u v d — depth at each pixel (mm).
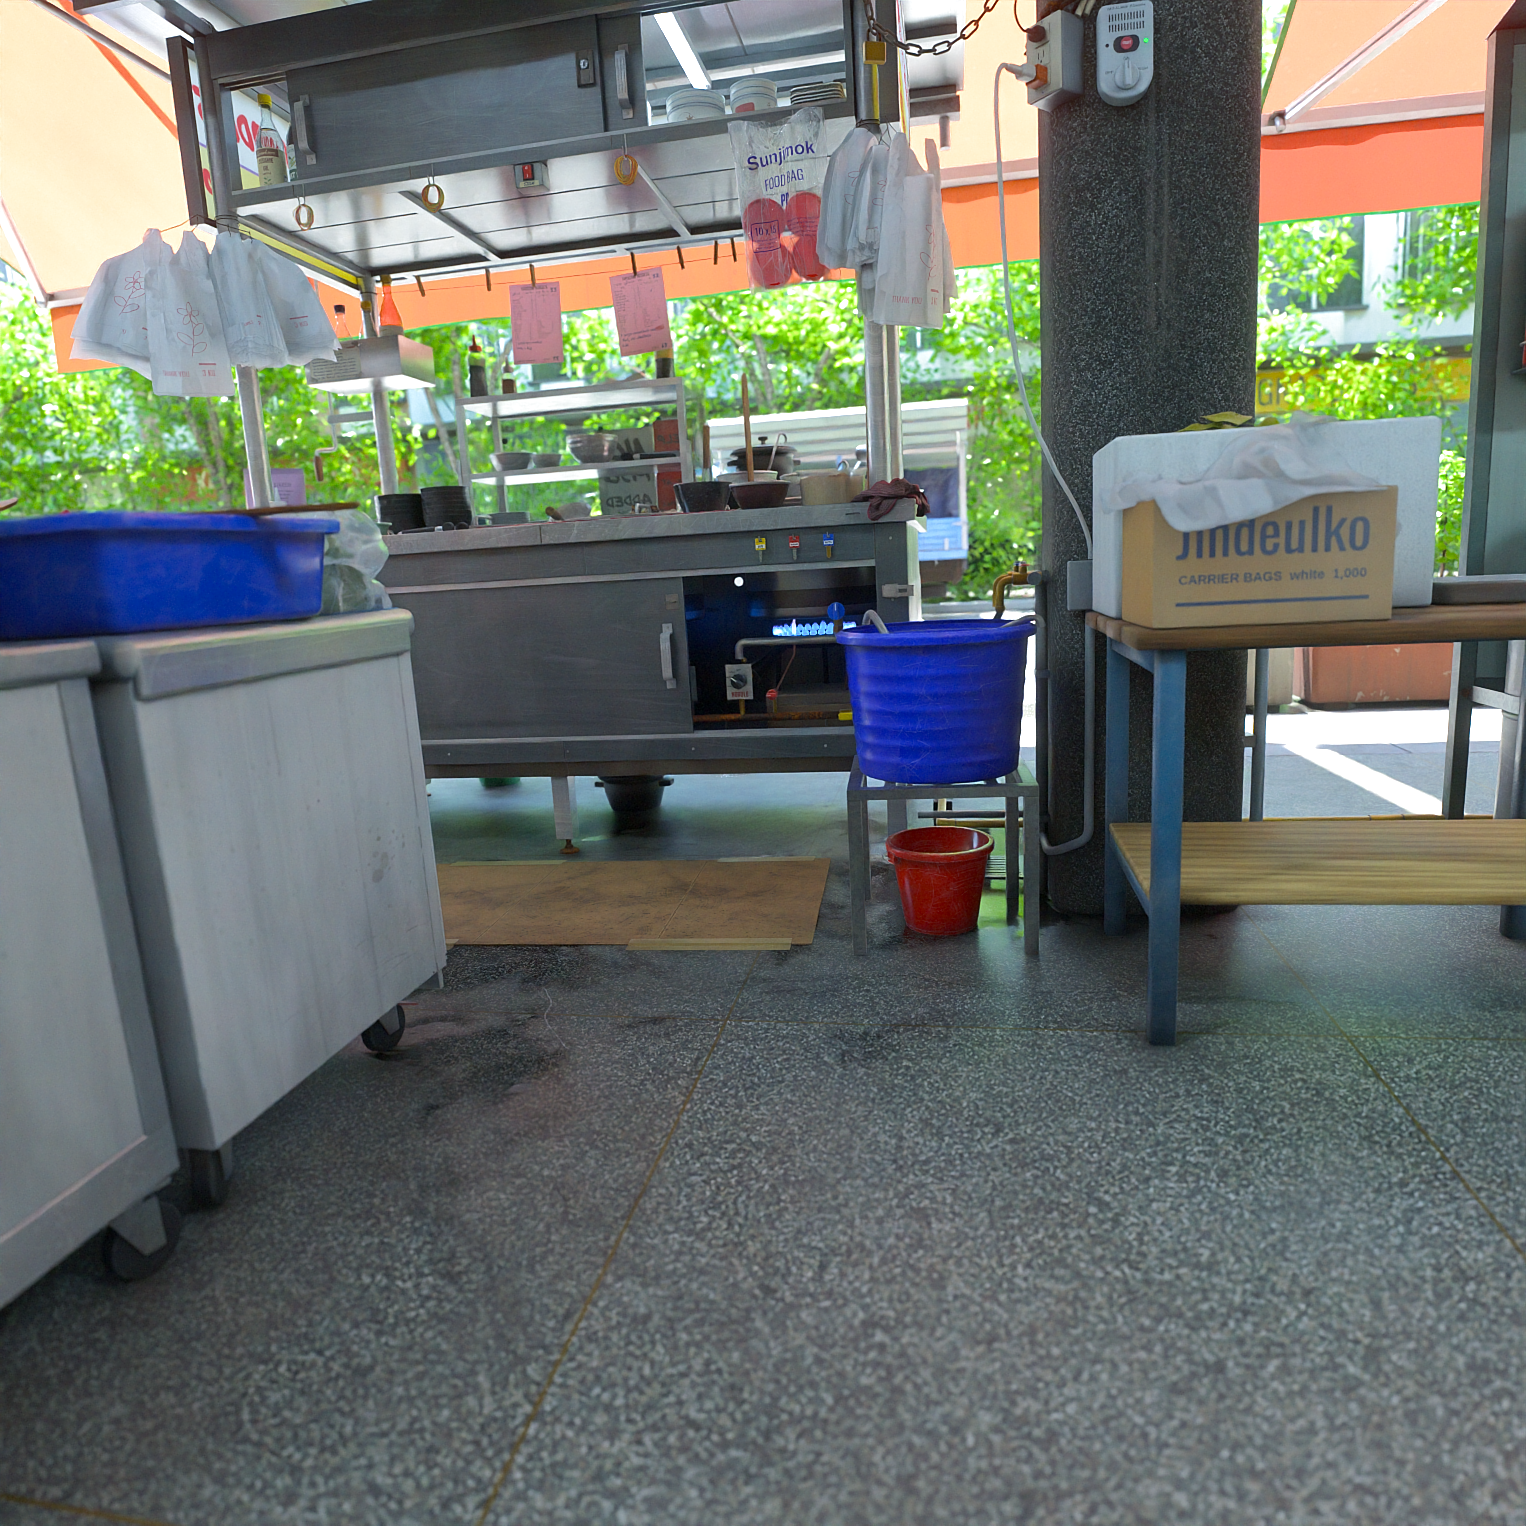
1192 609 1304
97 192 3849
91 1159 953
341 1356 930
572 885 2334
